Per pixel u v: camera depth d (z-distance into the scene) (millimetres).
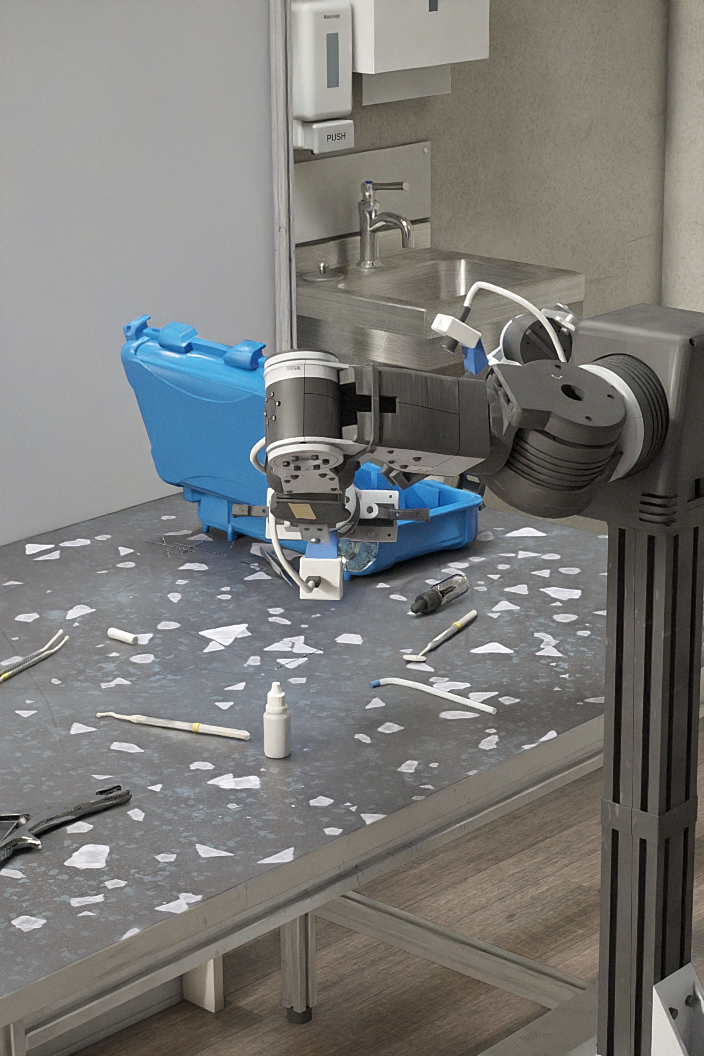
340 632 2610
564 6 4518
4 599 2725
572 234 4668
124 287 2982
